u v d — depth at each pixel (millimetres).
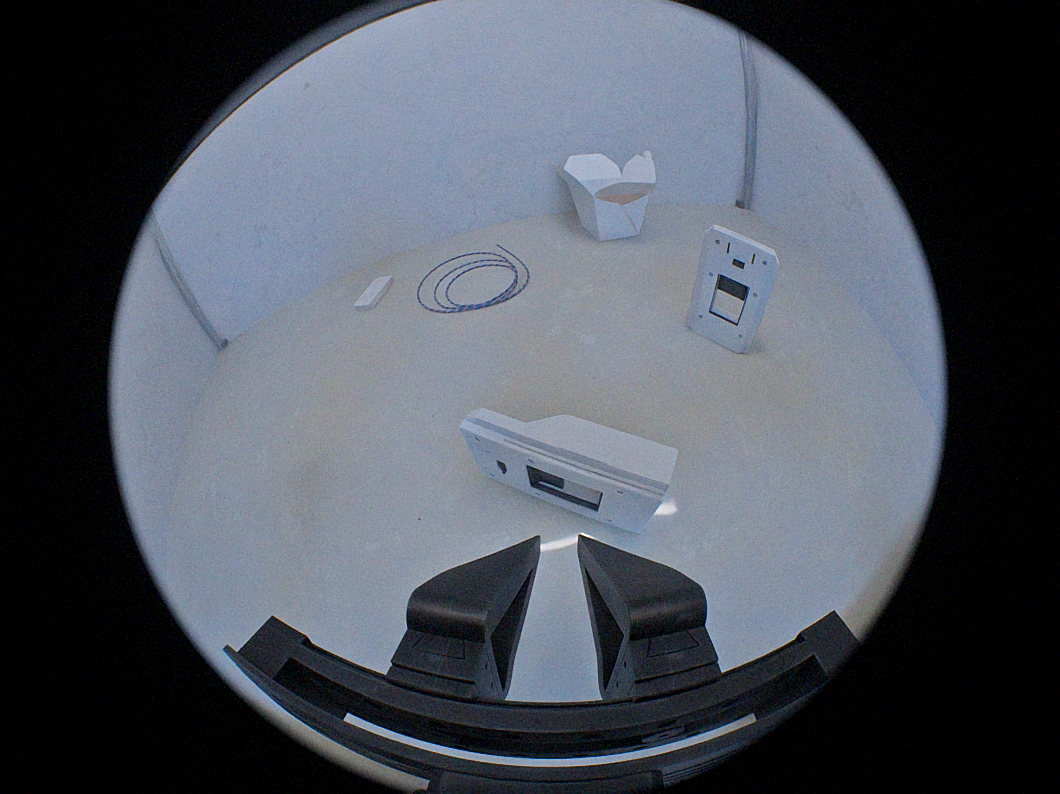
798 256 419
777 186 423
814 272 384
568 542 215
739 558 178
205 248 334
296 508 251
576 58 294
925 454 127
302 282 520
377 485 261
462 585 69
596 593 96
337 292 507
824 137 198
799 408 241
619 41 254
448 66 279
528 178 493
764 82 231
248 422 340
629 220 440
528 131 416
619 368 305
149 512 175
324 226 451
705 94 335
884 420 192
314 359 392
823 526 164
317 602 189
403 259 529
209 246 338
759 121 342
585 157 441
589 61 299
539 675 152
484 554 216
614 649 72
